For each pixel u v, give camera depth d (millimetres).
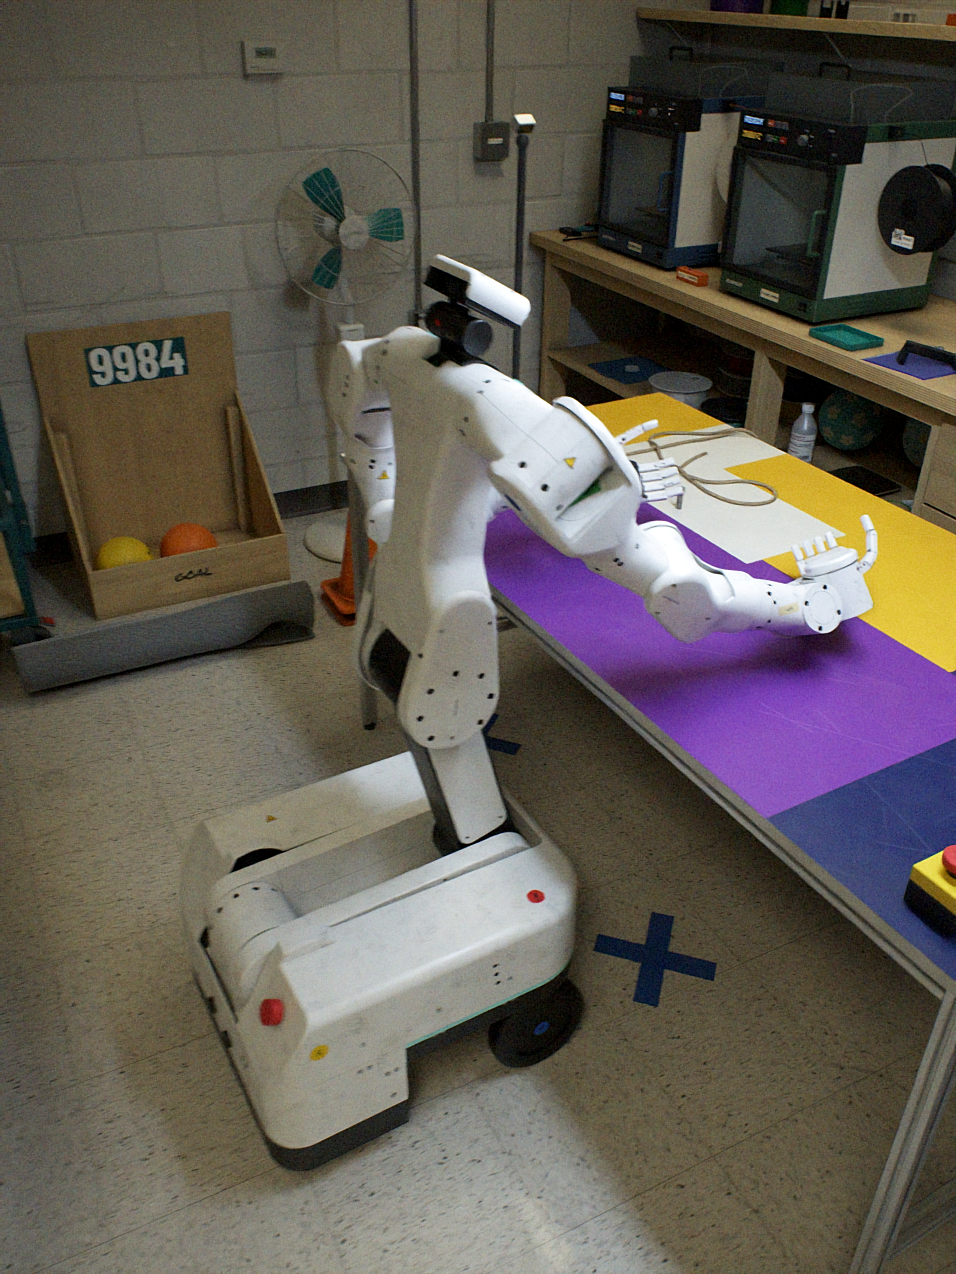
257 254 3373
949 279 3046
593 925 2229
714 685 1653
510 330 3909
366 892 1772
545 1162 1785
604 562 1416
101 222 3128
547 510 1317
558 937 1775
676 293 3095
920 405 2477
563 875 1818
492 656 1607
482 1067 1938
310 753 2704
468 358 1427
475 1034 1998
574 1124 1845
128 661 2915
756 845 2440
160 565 3240
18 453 3327
